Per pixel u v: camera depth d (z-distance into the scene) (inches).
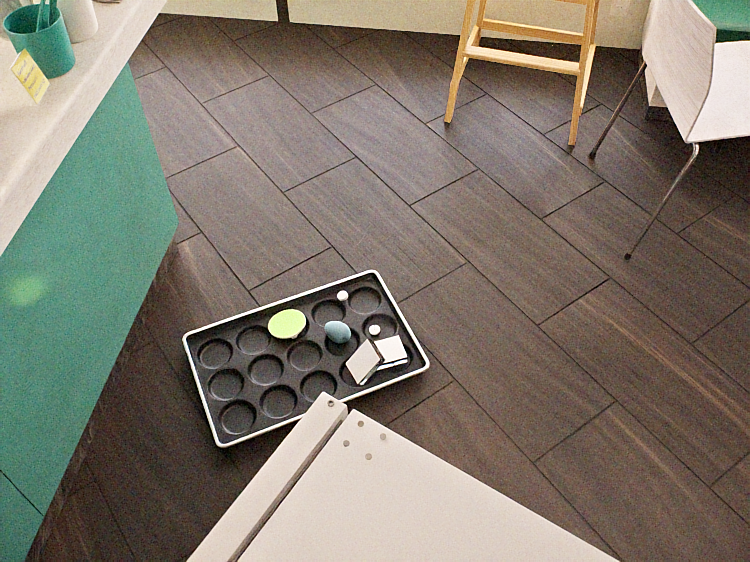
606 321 83.79
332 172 100.47
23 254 58.45
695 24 69.74
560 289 86.86
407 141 104.38
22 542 62.87
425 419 76.17
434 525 34.87
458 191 97.72
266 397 78.05
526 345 81.87
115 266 74.24
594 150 100.53
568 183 98.40
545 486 71.30
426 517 35.13
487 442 74.39
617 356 80.75
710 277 87.68
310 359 81.07
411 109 109.03
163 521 69.63
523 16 117.08
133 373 80.28
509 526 34.78
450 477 36.41
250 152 103.39
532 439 74.54
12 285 57.47
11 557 61.44
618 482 71.43
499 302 85.77
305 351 81.76
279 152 103.29
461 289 87.09
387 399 77.75
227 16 125.83
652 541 67.70
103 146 69.06
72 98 55.23
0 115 53.93
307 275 88.82
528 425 75.55
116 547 68.09
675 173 99.37
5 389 58.07
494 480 71.78
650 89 103.28
